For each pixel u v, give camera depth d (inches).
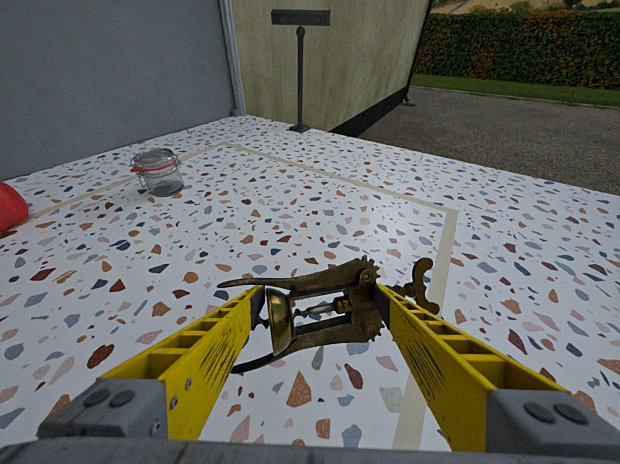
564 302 11.77
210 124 33.89
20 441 7.29
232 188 19.76
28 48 18.42
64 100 21.12
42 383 8.50
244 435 7.53
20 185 19.26
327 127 80.53
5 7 16.92
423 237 15.42
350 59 77.52
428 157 26.23
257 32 41.55
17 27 17.65
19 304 10.92
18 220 14.83
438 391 2.88
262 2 40.27
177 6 26.12
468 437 2.30
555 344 10.10
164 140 28.29
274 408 8.10
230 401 8.22
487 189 20.77
